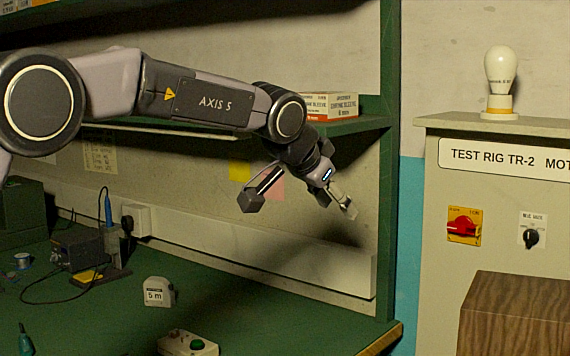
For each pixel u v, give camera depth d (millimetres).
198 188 1551
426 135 986
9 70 373
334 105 1040
